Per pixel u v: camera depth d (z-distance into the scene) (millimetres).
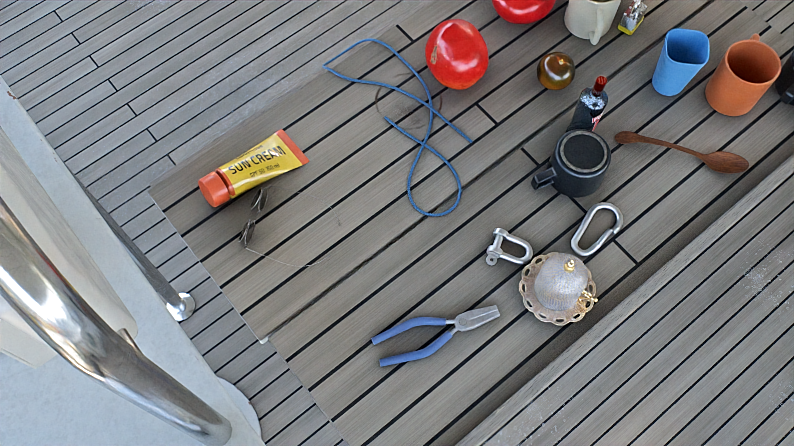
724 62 1140
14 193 516
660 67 1173
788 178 1981
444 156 1182
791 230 1922
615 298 1088
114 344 468
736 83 1133
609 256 1113
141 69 2153
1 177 520
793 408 1743
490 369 1049
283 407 1762
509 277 1102
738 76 1225
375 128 1205
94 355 455
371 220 1140
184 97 2113
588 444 1718
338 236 1130
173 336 804
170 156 2037
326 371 1050
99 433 764
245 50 2174
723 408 1746
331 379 1045
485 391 1037
